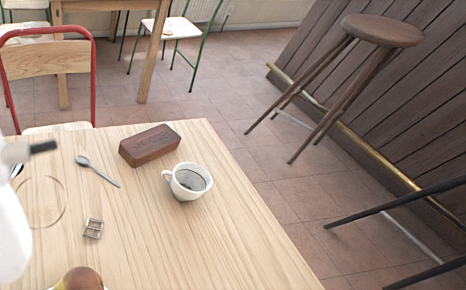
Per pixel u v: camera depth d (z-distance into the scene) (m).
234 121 1.858
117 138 0.630
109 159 0.585
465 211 1.207
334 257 1.228
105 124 1.804
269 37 2.774
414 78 1.323
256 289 0.414
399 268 1.201
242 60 2.436
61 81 1.695
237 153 1.653
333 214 1.380
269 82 2.201
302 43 1.890
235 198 0.525
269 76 2.207
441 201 1.280
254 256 0.448
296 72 1.960
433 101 1.267
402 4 1.335
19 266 0.120
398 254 1.245
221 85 2.154
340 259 1.222
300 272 0.433
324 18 1.712
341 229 1.324
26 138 0.622
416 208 1.382
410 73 1.336
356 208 1.407
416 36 1.083
